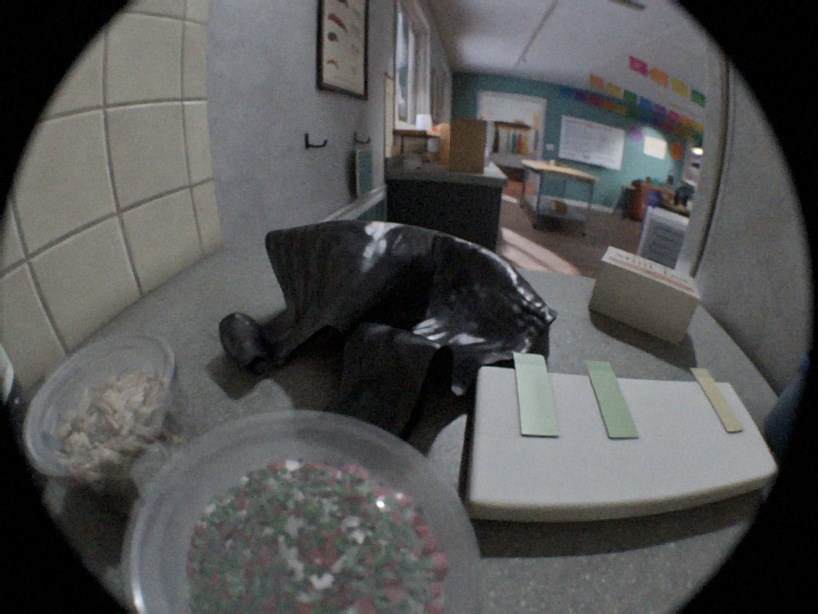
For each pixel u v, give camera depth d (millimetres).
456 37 3089
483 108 7915
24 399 112
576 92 4691
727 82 220
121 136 260
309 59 669
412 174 1551
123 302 323
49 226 190
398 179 1583
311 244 261
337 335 247
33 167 146
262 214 653
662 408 169
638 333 295
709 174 330
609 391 189
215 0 305
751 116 192
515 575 112
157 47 250
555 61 3405
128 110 255
